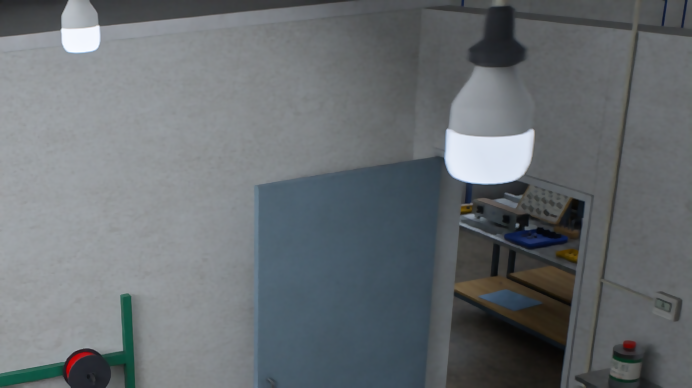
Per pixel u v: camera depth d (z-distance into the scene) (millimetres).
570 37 3816
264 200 4468
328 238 4644
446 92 4569
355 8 4535
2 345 4655
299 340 4797
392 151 4856
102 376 4659
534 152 4111
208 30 4383
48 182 4432
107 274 4672
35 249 4529
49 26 4401
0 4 5728
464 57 4409
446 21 4478
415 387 5128
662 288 3622
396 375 5060
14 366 4711
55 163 4409
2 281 4540
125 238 4632
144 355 4883
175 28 4338
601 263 3853
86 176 4471
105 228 4586
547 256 6994
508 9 1277
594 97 3760
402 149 4868
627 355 3656
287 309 4713
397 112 4787
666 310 3584
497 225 7698
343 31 4559
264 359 4773
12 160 4351
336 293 4767
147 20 4339
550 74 3948
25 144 4341
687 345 3562
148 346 4871
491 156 1318
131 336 4751
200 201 4669
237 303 4923
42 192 4441
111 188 4524
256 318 4693
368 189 4616
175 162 4564
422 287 4914
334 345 4872
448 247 4932
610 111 3700
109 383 4885
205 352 4973
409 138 4856
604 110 3727
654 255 3629
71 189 4473
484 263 9473
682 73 3379
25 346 4689
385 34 4623
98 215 4554
